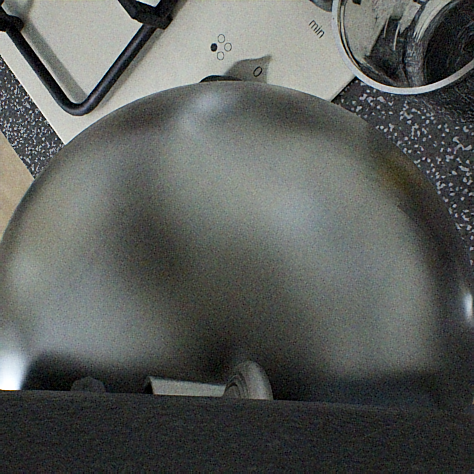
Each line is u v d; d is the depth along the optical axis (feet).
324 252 0.327
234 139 0.355
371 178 0.361
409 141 1.383
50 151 1.878
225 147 0.351
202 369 0.315
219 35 1.546
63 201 0.367
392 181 0.370
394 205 0.358
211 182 0.338
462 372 0.372
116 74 1.647
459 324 0.368
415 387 0.342
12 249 0.386
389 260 0.341
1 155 6.094
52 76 1.774
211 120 0.368
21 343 0.360
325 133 0.371
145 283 0.324
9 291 0.375
